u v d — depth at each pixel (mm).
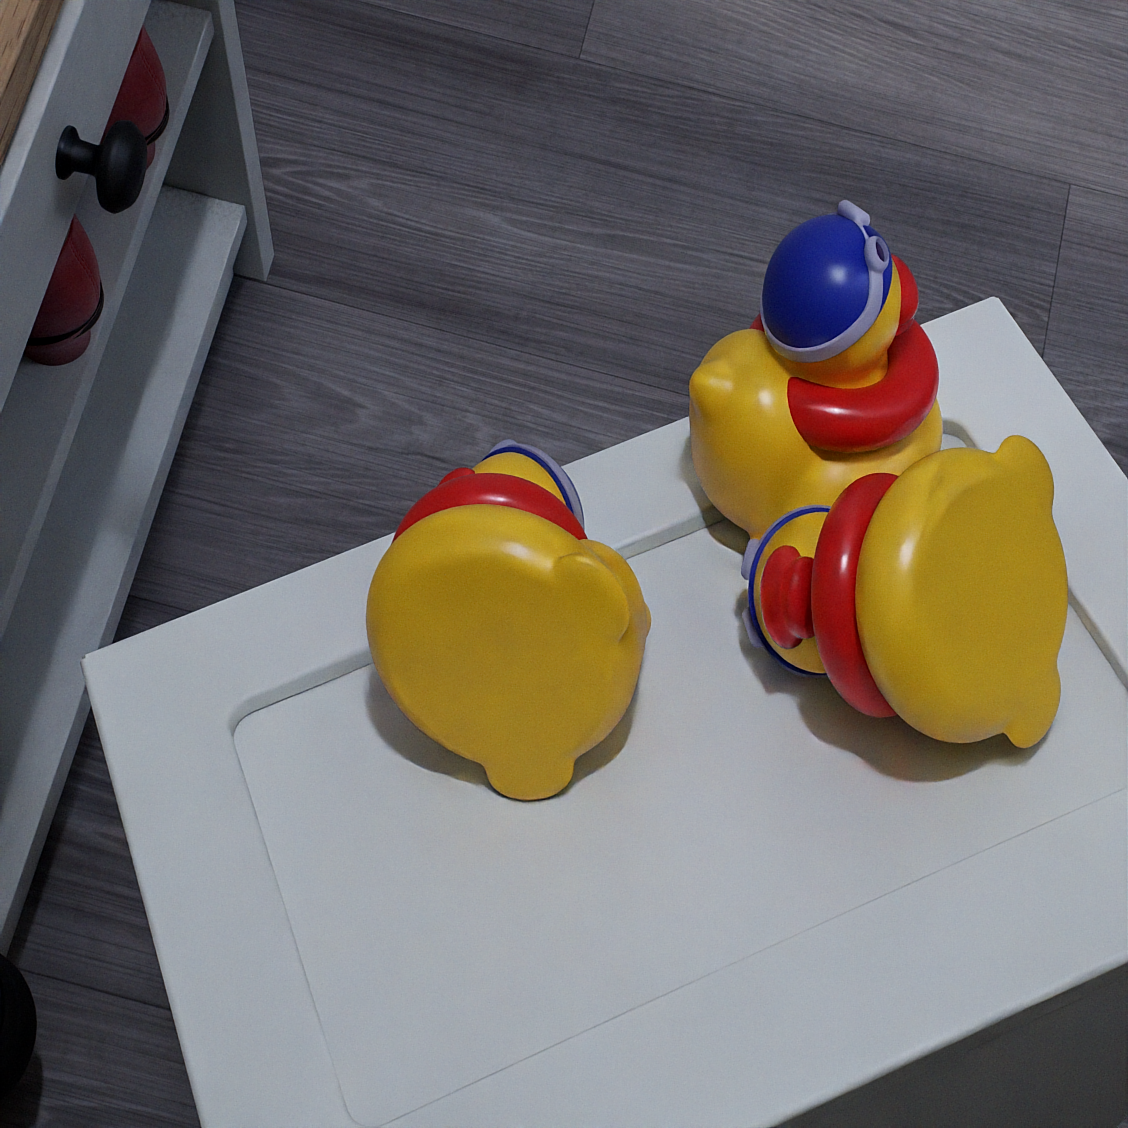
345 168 1491
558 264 1471
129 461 1318
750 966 675
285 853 723
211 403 1419
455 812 728
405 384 1431
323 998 689
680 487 797
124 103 1135
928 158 1517
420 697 714
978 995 663
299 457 1407
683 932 693
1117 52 1557
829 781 723
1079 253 1493
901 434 757
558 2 1551
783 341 747
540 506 717
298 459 1407
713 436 760
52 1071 1256
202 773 736
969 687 692
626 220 1486
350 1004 687
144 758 742
